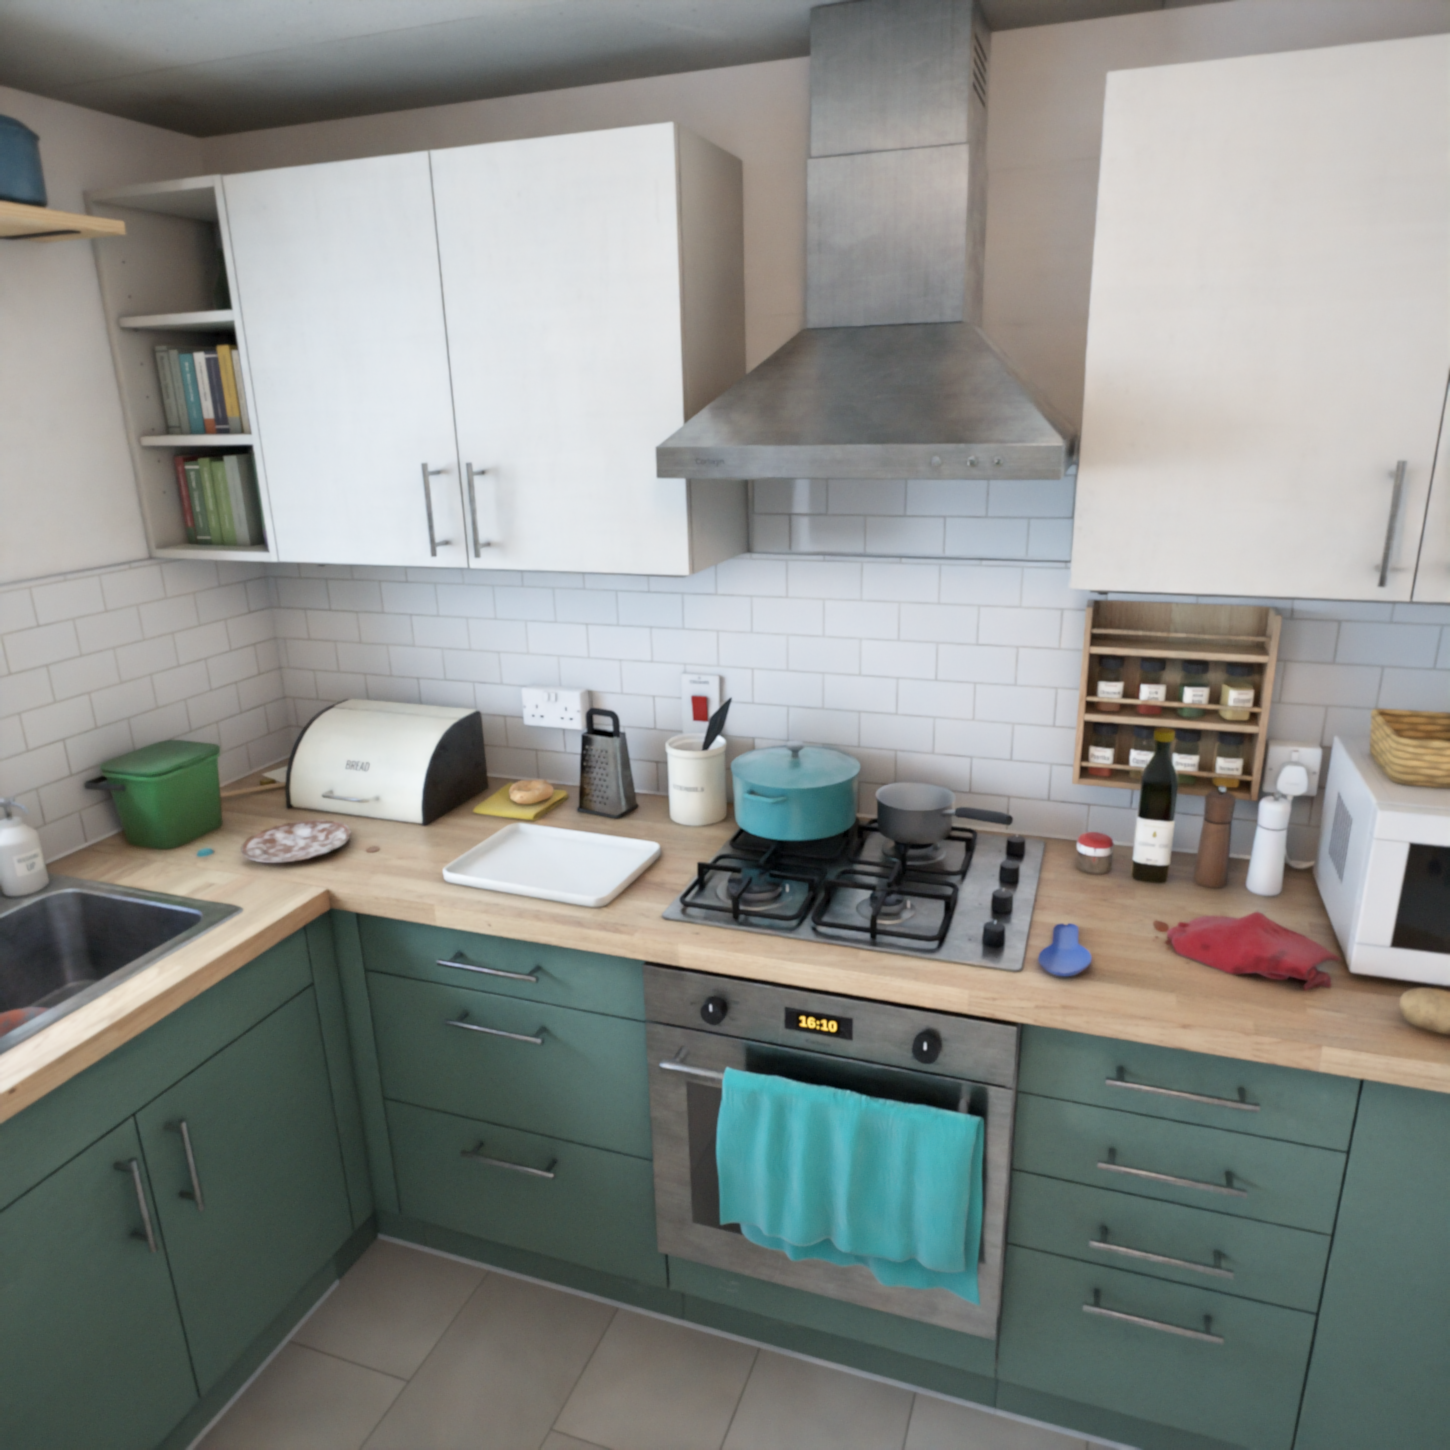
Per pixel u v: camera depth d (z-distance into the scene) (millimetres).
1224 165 1400
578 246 1726
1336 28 1569
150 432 2189
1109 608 1905
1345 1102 1449
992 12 1628
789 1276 1821
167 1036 1659
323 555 2080
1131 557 1581
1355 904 1544
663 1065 1705
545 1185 2015
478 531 1904
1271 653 1771
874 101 1591
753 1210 1728
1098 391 1530
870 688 2106
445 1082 2025
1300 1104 1471
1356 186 1358
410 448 1943
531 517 1900
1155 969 1590
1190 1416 1680
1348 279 1390
